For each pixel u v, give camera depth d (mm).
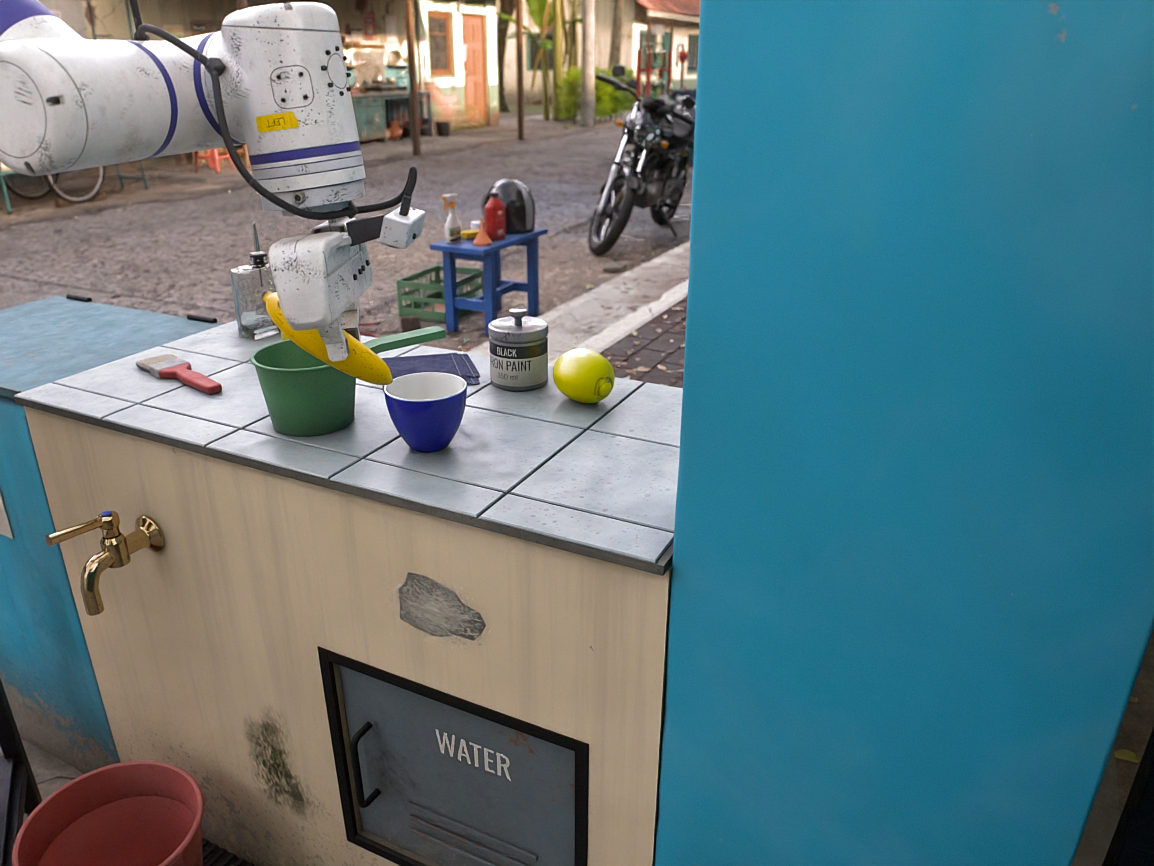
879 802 828
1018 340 630
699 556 820
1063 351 619
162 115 723
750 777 888
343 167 771
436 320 4442
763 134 660
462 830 1157
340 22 13468
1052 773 737
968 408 663
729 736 881
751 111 658
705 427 771
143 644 1340
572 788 1030
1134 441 617
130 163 10691
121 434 1169
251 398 1226
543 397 1230
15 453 1316
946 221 624
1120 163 562
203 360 1381
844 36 610
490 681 1009
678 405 1203
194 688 1316
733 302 719
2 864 1253
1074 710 708
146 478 1178
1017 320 626
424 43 15399
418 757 1142
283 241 760
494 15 17173
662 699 904
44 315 1687
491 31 17184
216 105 721
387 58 14606
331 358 831
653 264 4799
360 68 14061
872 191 639
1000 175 597
